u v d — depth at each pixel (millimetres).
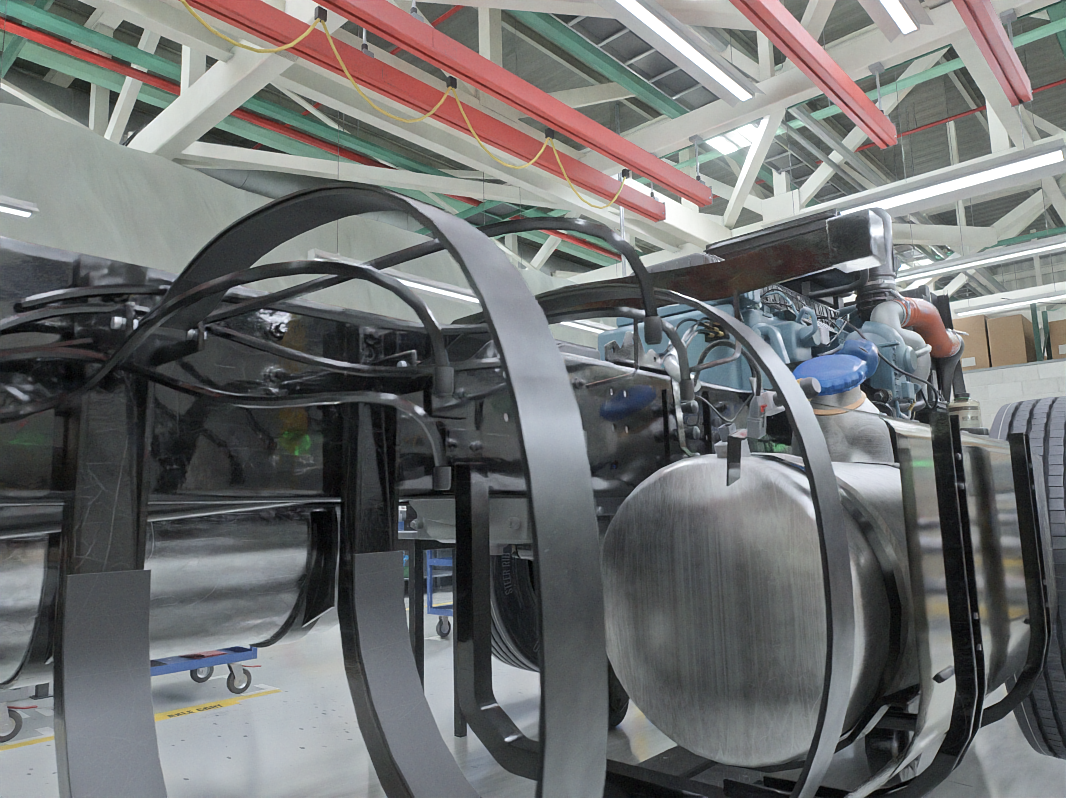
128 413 895
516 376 406
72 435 844
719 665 1111
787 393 683
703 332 2416
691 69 5988
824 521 646
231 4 4359
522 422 395
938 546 1068
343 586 1086
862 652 1009
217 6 4310
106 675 810
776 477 1110
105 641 820
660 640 1182
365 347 1162
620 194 7129
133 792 771
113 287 847
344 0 4302
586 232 693
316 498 1093
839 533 666
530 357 423
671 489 1212
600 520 1961
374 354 1173
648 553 1211
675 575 1174
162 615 1839
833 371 1761
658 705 1194
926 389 3172
